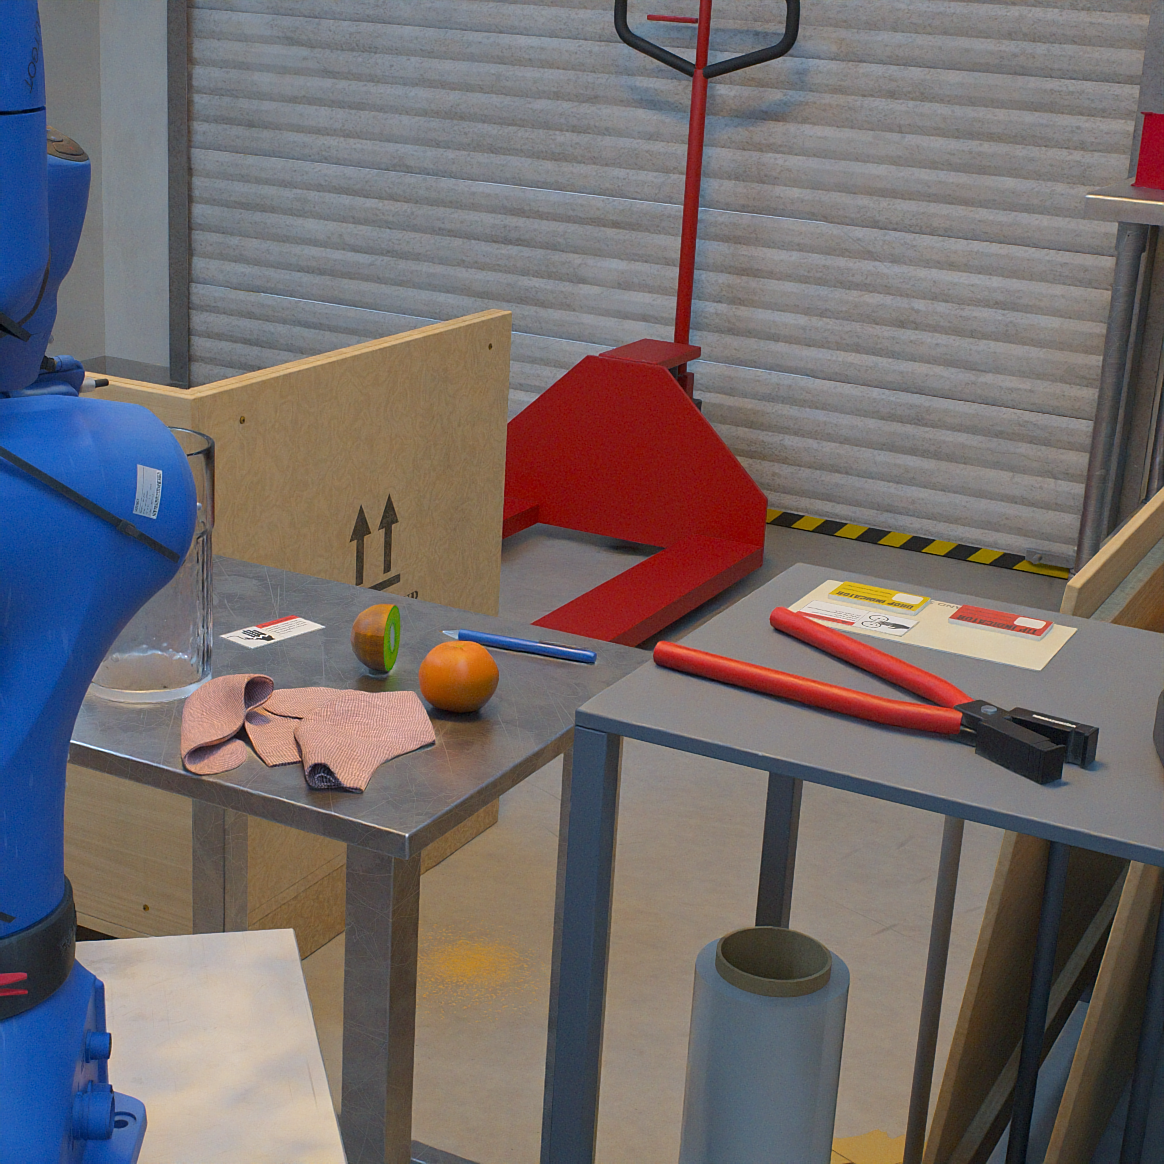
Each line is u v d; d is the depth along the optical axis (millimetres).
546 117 4690
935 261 4342
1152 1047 1915
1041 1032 1969
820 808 3118
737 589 4165
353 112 4933
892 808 3133
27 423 926
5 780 935
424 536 2640
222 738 1469
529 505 4379
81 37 5230
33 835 958
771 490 4652
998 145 4230
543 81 4671
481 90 4756
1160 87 4015
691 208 4356
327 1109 1083
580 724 1296
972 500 4433
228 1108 1078
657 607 3752
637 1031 2447
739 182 4518
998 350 4327
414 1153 1943
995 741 1242
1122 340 3560
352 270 5033
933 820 3098
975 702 1285
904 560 4435
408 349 2514
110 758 1468
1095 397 4256
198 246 5234
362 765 1457
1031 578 4358
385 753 1479
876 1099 2330
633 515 4299
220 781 1428
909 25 4258
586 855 1320
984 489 4409
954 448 4417
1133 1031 2162
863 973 2618
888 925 2753
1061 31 4116
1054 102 4150
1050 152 4183
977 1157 1986
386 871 1414
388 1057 1459
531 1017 2464
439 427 2621
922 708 1279
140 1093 1087
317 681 1627
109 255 5460
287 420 2304
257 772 1446
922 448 4451
